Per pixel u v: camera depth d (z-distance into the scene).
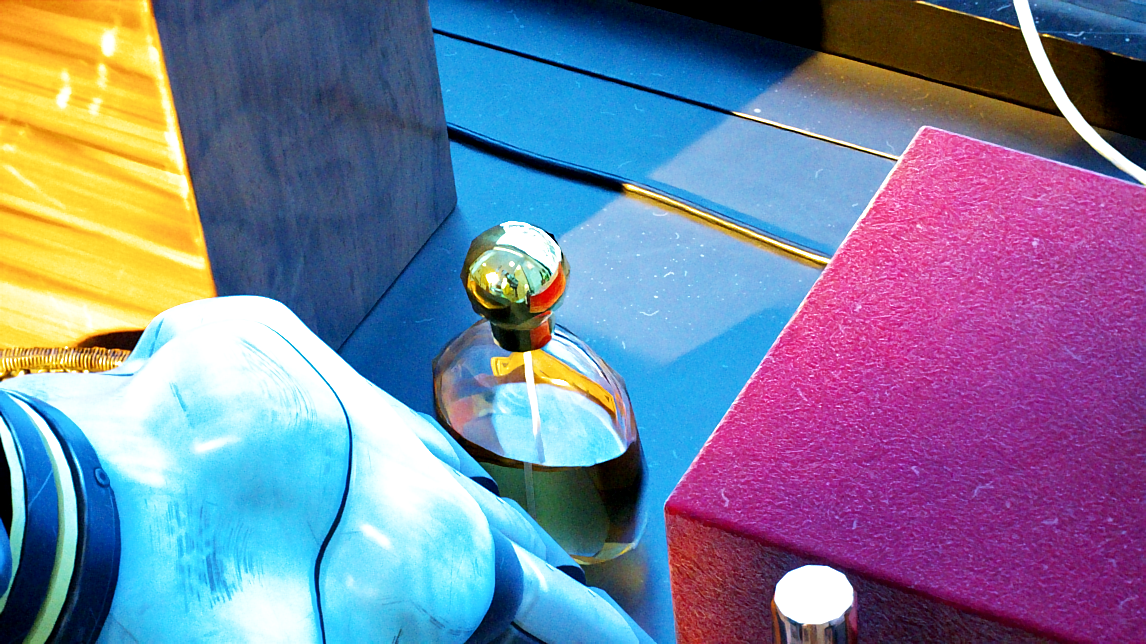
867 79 1.125
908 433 0.854
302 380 0.534
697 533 0.842
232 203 0.948
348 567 0.530
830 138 1.102
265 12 0.933
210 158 0.929
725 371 1.019
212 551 0.521
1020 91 1.104
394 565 0.529
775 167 1.093
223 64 0.920
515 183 1.098
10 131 0.950
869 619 0.830
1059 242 0.906
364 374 1.032
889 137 1.100
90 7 0.888
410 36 1.022
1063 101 1.055
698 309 1.042
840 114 1.111
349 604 0.530
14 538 0.485
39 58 0.917
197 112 0.914
